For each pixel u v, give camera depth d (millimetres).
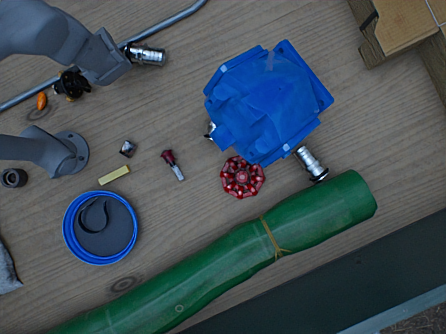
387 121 866
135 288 840
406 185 870
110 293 906
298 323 670
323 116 871
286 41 777
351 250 880
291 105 699
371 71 863
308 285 812
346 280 747
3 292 902
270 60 739
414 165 867
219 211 889
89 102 891
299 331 641
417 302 576
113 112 890
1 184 907
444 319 1414
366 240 878
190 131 884
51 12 497
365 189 768
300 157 837
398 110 864
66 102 893
